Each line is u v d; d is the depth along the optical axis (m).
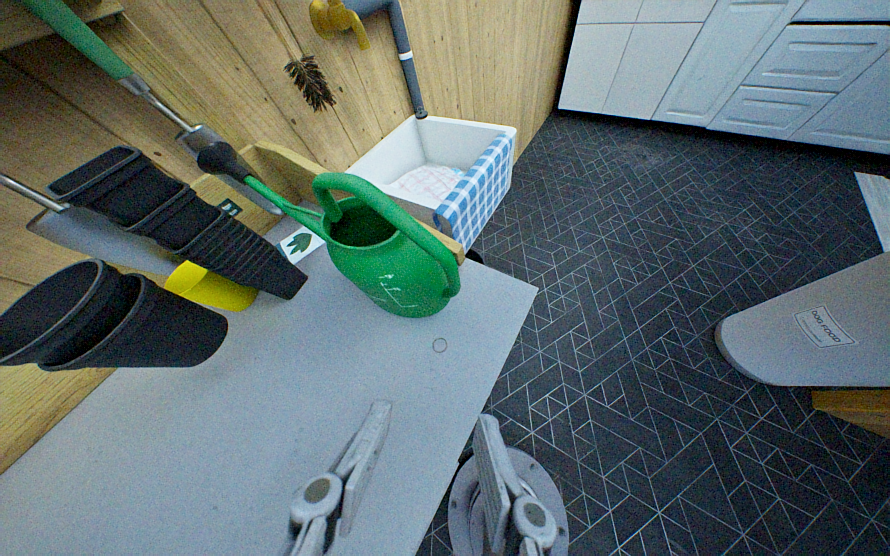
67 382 0.308
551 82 1.938
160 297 0.197
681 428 0.899
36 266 0.286
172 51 0.314
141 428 0.292
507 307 0.307
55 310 0.177
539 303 1.272
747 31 1.270
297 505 0.070
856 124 1.314
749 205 1.395
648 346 1.075
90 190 0.166
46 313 0.173
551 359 1.114
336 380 0.289
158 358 0.199
